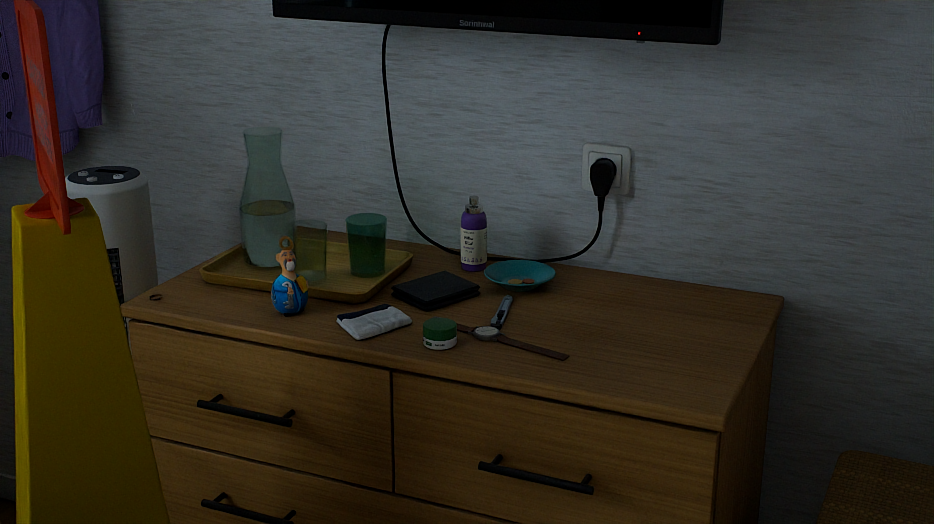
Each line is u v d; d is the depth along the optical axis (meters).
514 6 1.678
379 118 2.011
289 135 2.099
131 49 2.185
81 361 1.409
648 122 1.814
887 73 1.649
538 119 1.889
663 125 1.806
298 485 1.733
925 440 1.792
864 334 1.779
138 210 1.961
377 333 1.642
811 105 1.705
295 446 1.712
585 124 1.858
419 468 1.629
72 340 1.399
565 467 1.528
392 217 2.064
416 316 1.714
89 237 1.383
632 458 1.482
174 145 2.215
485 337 1.624
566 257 1.908
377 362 1.596
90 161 2.314
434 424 1.595
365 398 1.630
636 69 1.796
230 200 2.201
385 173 2.041
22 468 1.464
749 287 1.831
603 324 1.684
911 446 1.804
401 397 1.604
